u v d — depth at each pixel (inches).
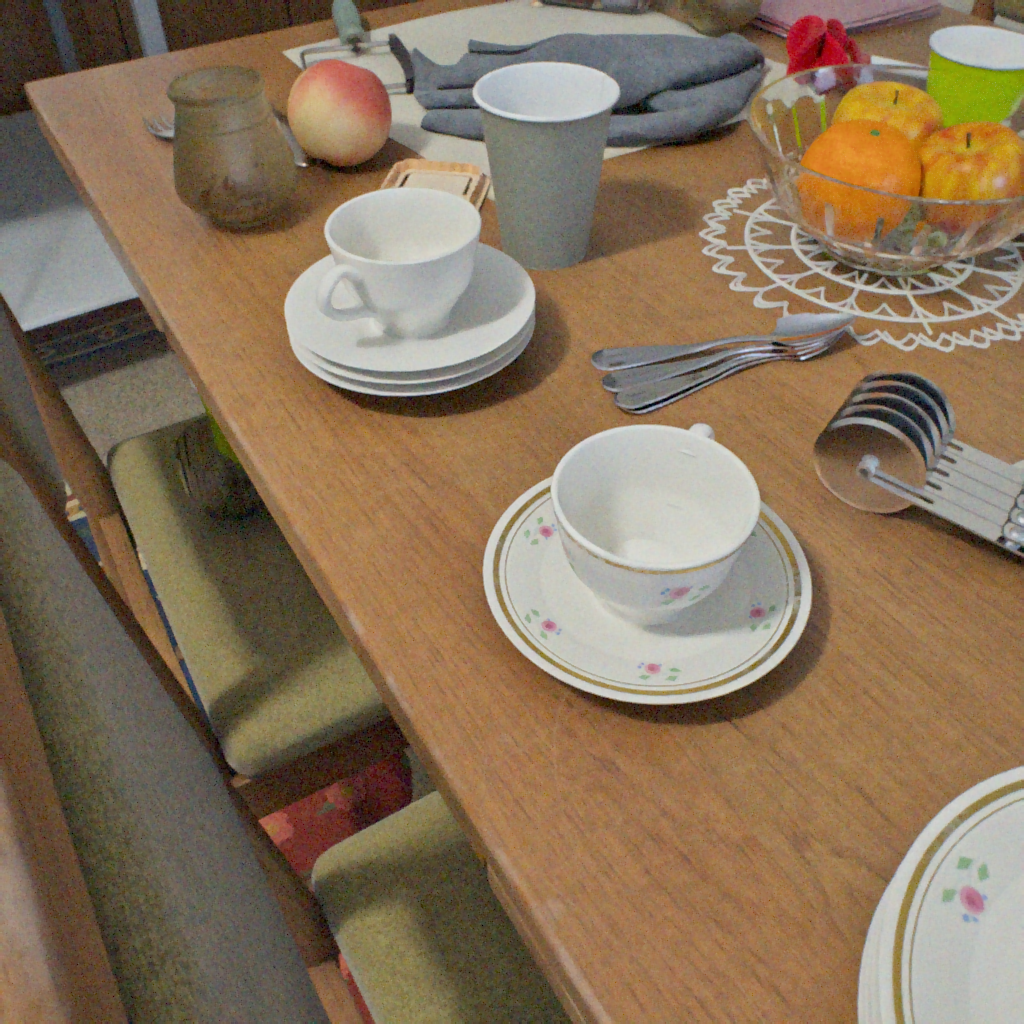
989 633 16.93
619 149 30.85
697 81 32.44
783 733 15.55
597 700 16.05
